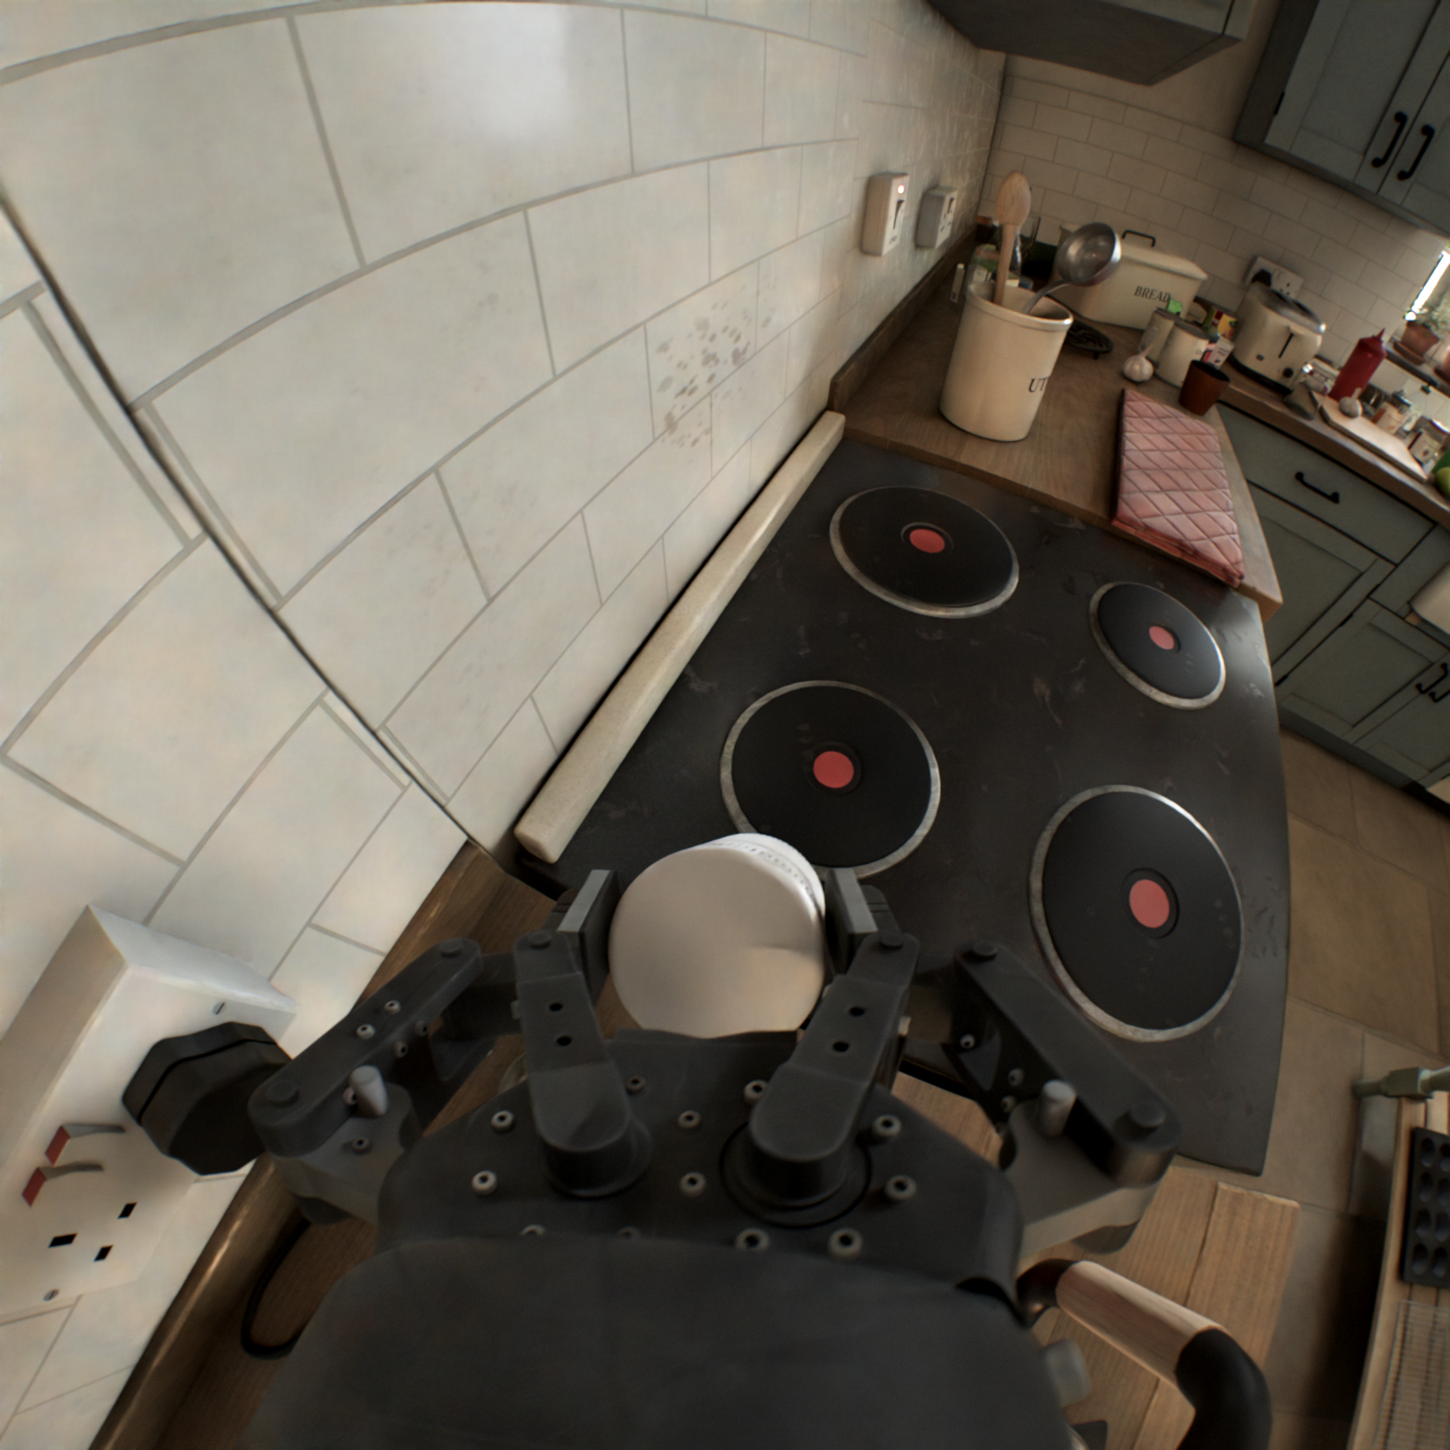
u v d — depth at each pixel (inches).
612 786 16.24
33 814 3.97
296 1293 8.29
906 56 15.51
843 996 3.48
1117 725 17.03
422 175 5.14
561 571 12.13
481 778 12.34
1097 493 23.77
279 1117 2.41
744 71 8.85
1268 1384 20.64
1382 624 39.48
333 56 3.38
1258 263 37.11
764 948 5.20
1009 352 21.88
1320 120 20.63
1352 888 45.28
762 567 20.96
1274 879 13.69
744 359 15.69
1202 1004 11.74
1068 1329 7.85
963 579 20.22
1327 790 52.50
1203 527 21.63
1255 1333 6.71
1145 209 40.67
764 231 13.17
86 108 2.01
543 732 14.16
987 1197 2.06
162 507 4.48
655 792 16.12
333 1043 3.11
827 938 5.91
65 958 4.35
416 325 6.34
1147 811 14.96
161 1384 5.50
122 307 3.22
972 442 25.69
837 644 18.93
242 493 5.29
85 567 3.92
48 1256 3.21
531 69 5.32
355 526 6.99
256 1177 8.26
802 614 19.67
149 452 4.14
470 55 4.54
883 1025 3.15
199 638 5.44
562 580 12.31
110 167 2.45
